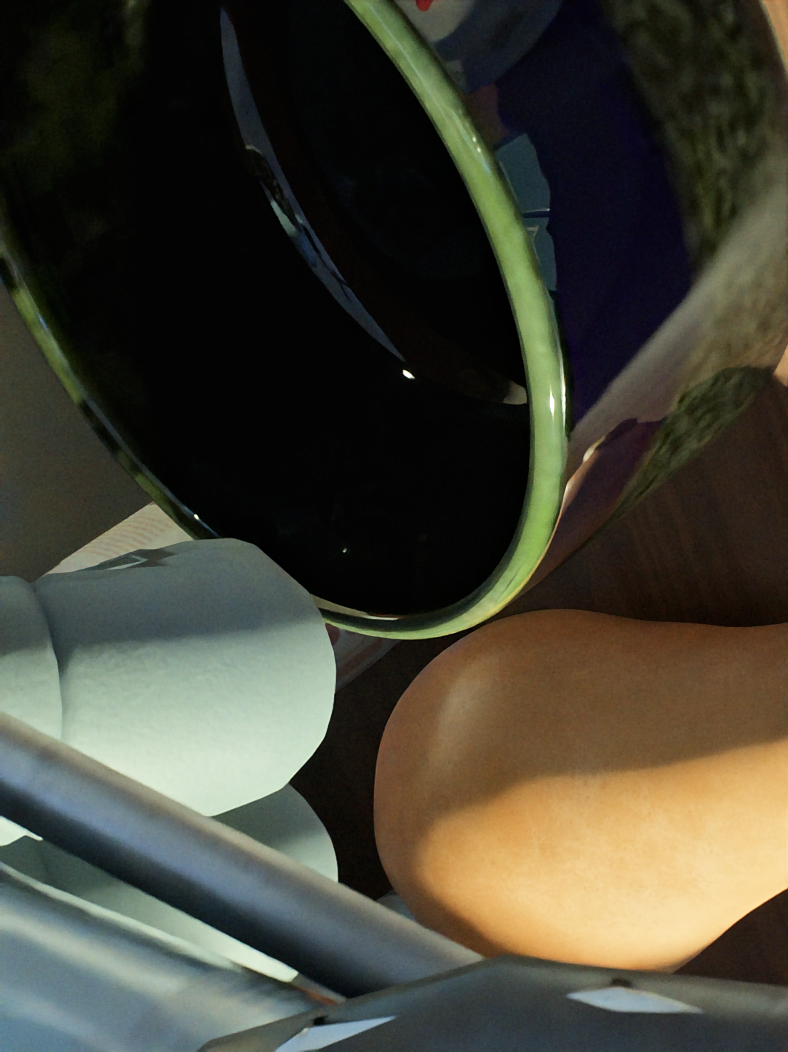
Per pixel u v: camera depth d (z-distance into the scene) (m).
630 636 0.335
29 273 0.316
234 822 0.122
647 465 0.263
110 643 0.104
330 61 0.320
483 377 0.330
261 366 0.332
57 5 0.301
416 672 0.438
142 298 0.327
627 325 0.241
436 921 0.339
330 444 0.327
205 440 0.323
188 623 0.106
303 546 0.311
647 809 0.316
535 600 0.392
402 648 0.437
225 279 0.335
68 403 0.467
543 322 0.231
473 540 0.299
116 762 0.104
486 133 0.224
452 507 0.312
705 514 0.342
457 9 0.226
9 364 0.457
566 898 0.325
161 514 0.393
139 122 0.323
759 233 0.255
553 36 0.231
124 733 0.104
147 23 0.317
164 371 0.326
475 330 0.329
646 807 0.316
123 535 0.390
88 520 0.472
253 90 0.332
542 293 0.230
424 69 0.223
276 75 0.330
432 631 0.280
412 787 0.337
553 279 0.231
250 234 0.338
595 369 0.240
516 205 0.226
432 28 0.224
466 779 0.330
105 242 0.323
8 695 0.100
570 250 0.232
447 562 0.296
